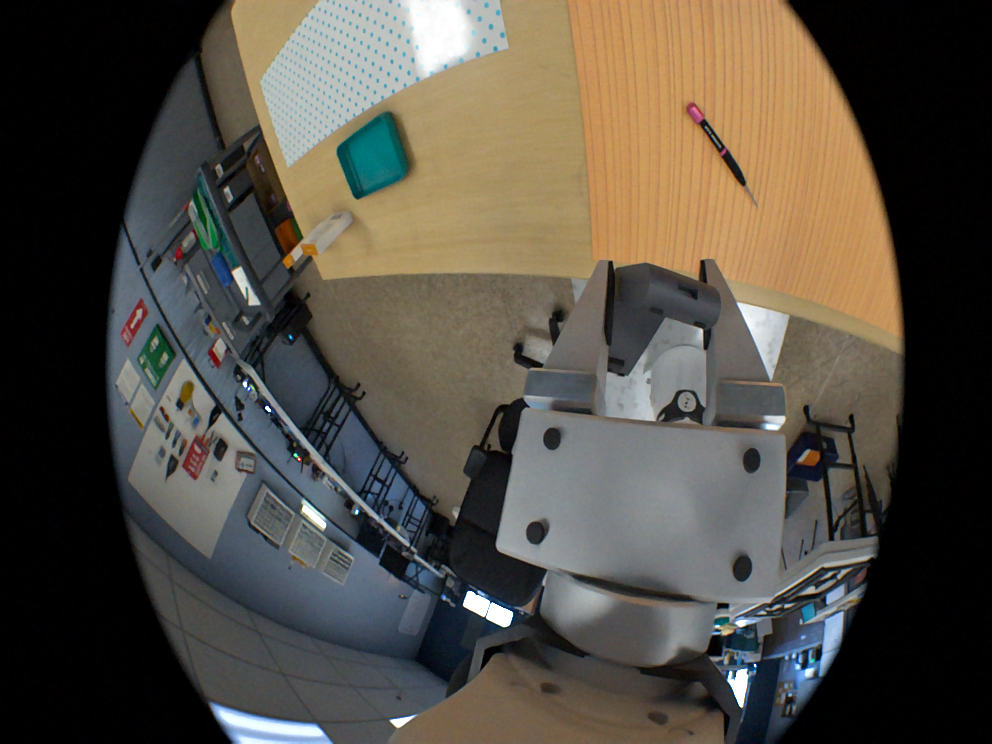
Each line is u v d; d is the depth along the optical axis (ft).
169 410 4.547
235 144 1.853
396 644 15.565
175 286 4.518
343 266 2.228
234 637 4.509
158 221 3.480
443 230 1.651
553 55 0.890
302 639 8.541
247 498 7.410
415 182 1.504
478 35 0.914
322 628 10.223
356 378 10.344
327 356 10.412
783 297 0.997
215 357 5.670
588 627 0.218
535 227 1.428
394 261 1.964
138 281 3.143
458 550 4.372
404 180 1.518
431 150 1.348
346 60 1.094
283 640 7.129
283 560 8.704
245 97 3.897
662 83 0.786
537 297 4.945
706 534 0.212
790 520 5.543
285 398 9.026
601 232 1.295
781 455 0.194
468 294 5.521
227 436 6.710
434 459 12.011
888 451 2.338
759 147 0.716
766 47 0.461
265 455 8.211
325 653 9.083
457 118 1.198
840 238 0.639
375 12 0.898
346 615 11.795
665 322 1.733
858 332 0.756
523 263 1.591
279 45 1.033
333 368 10.874
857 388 2.590
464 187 1.428
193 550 4.908
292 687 5.027
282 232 3.754
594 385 0.357
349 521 12.275
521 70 0.971
